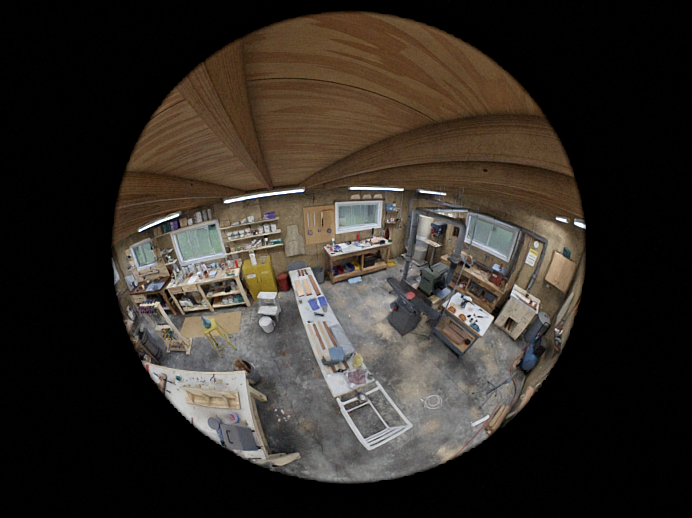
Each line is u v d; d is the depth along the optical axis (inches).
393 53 4.18
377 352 86.36
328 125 18.25
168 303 71.98
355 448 27.60
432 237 179.99
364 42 3.36
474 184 45.34
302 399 54.23
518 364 39.15
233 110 5.12
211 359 59.78
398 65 5.46
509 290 91.32
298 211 132.11
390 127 18.73
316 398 56.01
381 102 11.80
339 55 4.77
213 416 15.29
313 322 74.98
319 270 161.19
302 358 80.41
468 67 2.91
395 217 184.12
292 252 140.81
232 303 109.73
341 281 161.27
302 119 15.30
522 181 16.82
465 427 22.86
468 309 77.00
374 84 8.56
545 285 52.98
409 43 2.79
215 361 59.88
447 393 49.80
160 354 33.35
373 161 29.50
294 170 54.90
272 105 10.39
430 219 163.65
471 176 29.31
